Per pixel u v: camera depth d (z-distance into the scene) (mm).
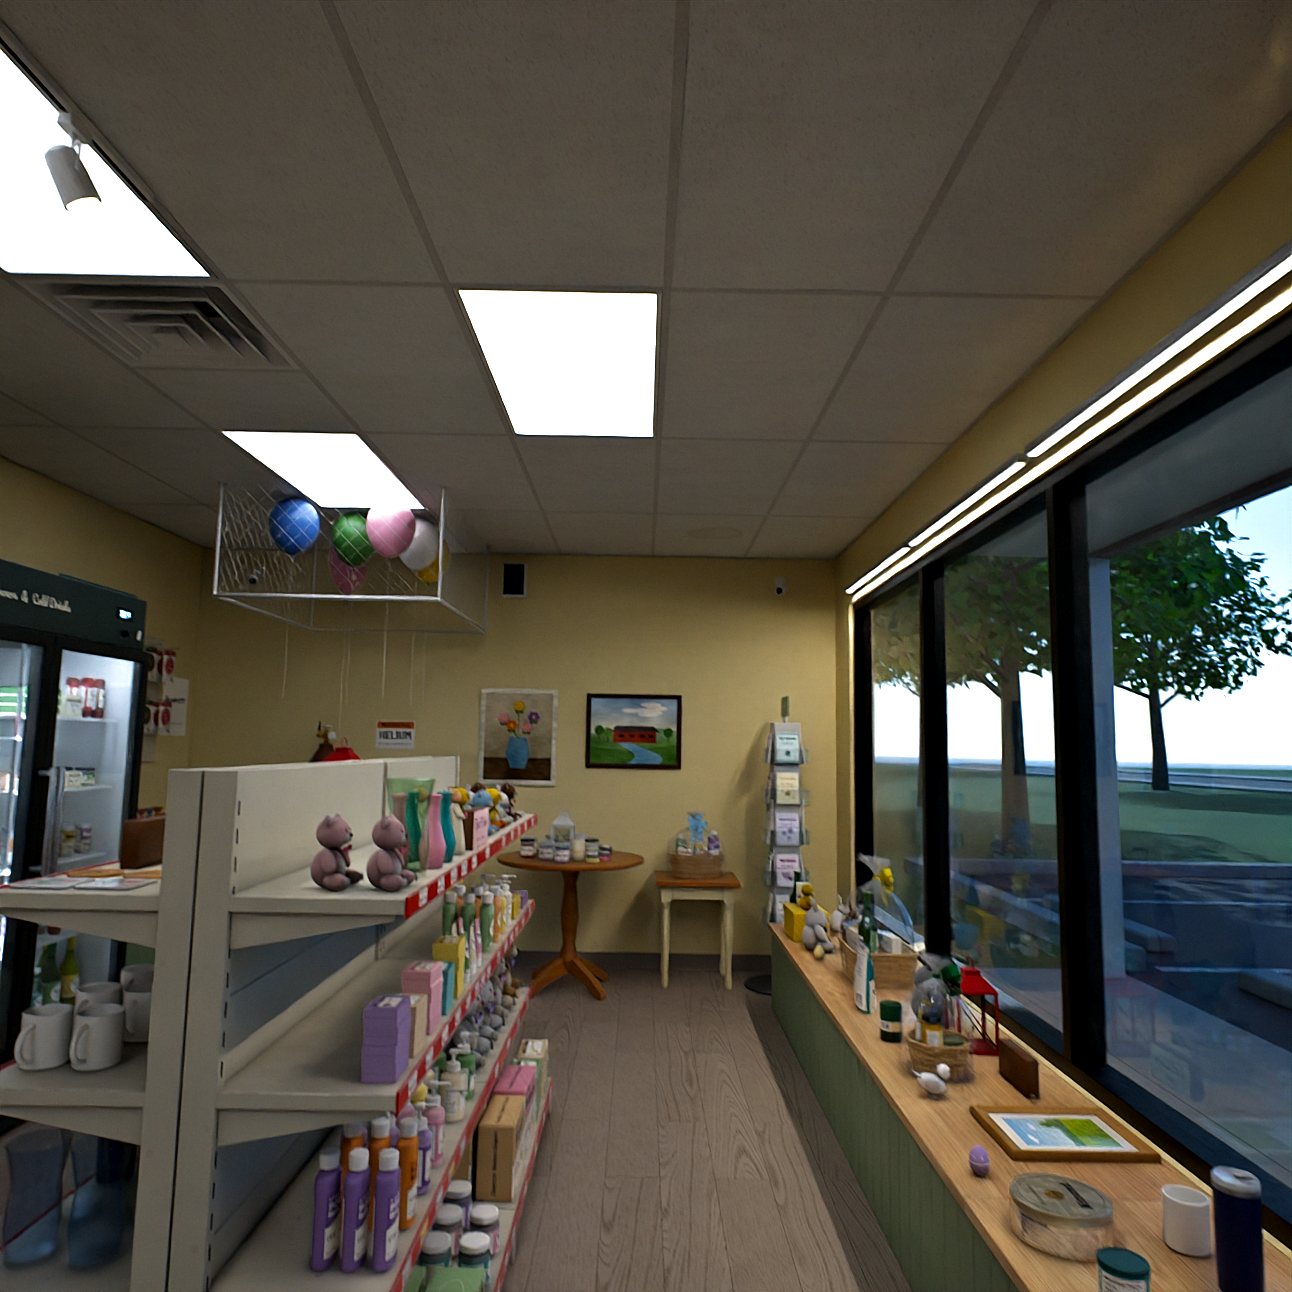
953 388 3160
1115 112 1787
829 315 2645
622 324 2722
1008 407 3188
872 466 4047
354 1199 1620
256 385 3245
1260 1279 1592
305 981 2005
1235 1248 1603
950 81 1714
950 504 3778
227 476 4381
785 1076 3918
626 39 1624
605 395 3278
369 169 2007
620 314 2659
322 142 1919
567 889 5284
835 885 5818
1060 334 2738
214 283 2520
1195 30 1581
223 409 3488
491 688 5946
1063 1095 2556
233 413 3529
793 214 2149
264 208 2161
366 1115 1577
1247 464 4203
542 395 3288
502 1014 3056
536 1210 2756
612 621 6000
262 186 2075
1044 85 1718
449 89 1756
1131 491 4668
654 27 1596
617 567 6040
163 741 5571
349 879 1675
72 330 2832
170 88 1767
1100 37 1600
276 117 1844
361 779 2380
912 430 3583
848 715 5579
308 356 2993
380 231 2250
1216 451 4031
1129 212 2115
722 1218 2729
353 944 2338
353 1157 1644
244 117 1846
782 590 5863
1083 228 2183
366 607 6001
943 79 1709
